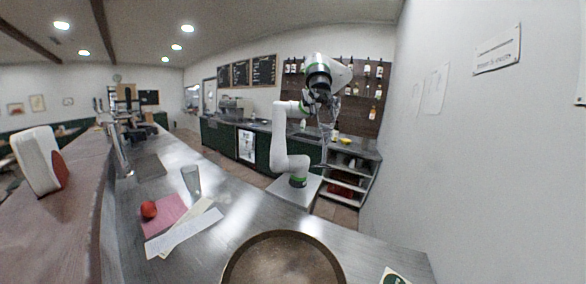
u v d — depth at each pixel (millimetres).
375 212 1009
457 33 250
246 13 1506
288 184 994
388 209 777
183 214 391
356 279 245
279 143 846
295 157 909
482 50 156
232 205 494
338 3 1137
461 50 252
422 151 551
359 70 1596
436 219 313
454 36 272
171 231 311
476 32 159
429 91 525
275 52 2204
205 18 1511
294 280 250
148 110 3692
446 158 351
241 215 452
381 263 278
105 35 926
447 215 268
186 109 4537
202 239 322
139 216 312
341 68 464
